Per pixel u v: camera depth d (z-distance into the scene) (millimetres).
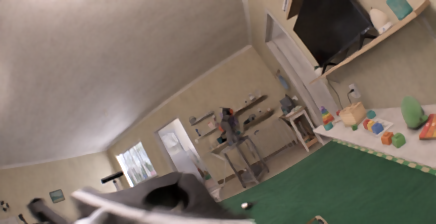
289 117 2558
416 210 111
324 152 712
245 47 3632
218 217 54
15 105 821
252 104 3604
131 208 51
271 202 589
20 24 415
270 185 755
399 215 144
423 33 242
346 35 657
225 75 3759
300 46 1524
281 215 464
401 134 378
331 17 681
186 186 97
